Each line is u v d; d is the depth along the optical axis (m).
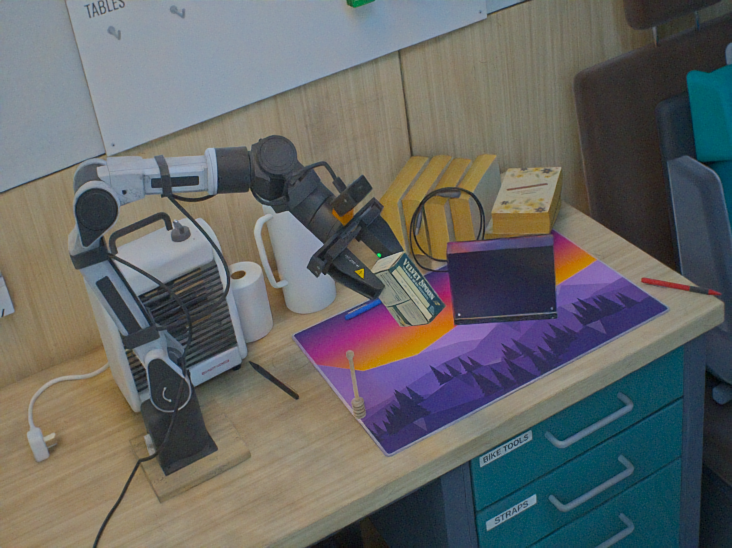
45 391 1.764
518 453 1.586
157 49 1.695
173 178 1.344
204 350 1.671
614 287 1.734
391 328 1.744
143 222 1.621
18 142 1.654
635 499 1.778
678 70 2.132
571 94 2.168
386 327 1.749
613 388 1.637
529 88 2.109
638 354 1.594
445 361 1.642
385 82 1.941
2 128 1.633
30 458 1.615
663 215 2.203
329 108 1.905
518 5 2.020
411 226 1.900
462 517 1.585
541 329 1.670
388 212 1.901
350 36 1.856
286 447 1.537
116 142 1.721
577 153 2.238
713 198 1.916
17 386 1.791
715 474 2.079
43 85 1.639
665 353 1.626
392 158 2.013
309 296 1.810
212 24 1.724
